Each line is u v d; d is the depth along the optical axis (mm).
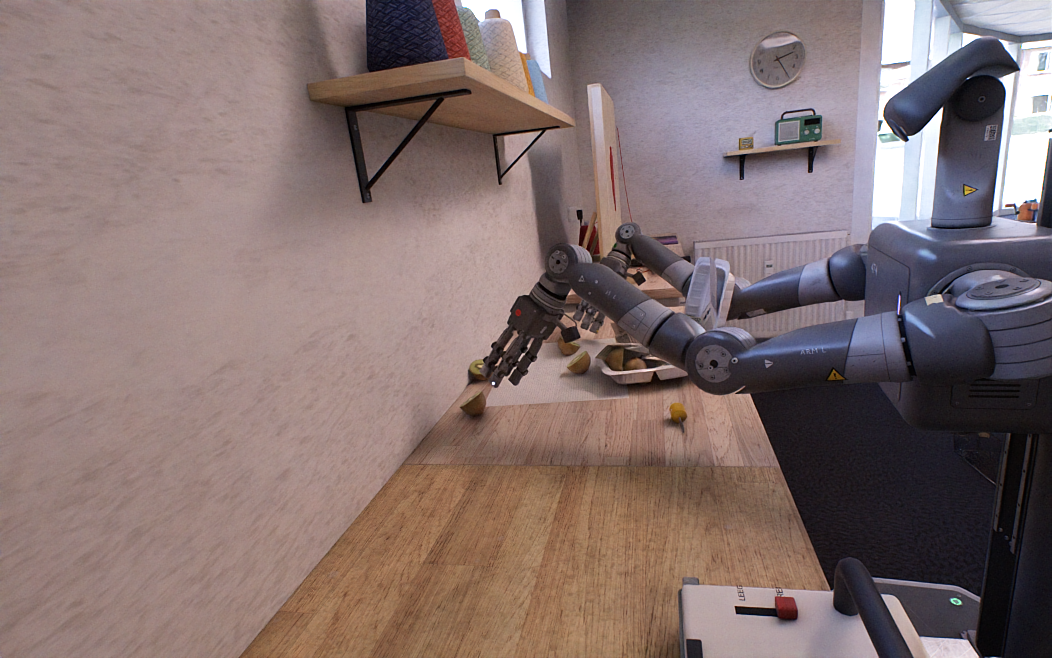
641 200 3315
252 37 636
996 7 5190
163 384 503
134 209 483
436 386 1103
